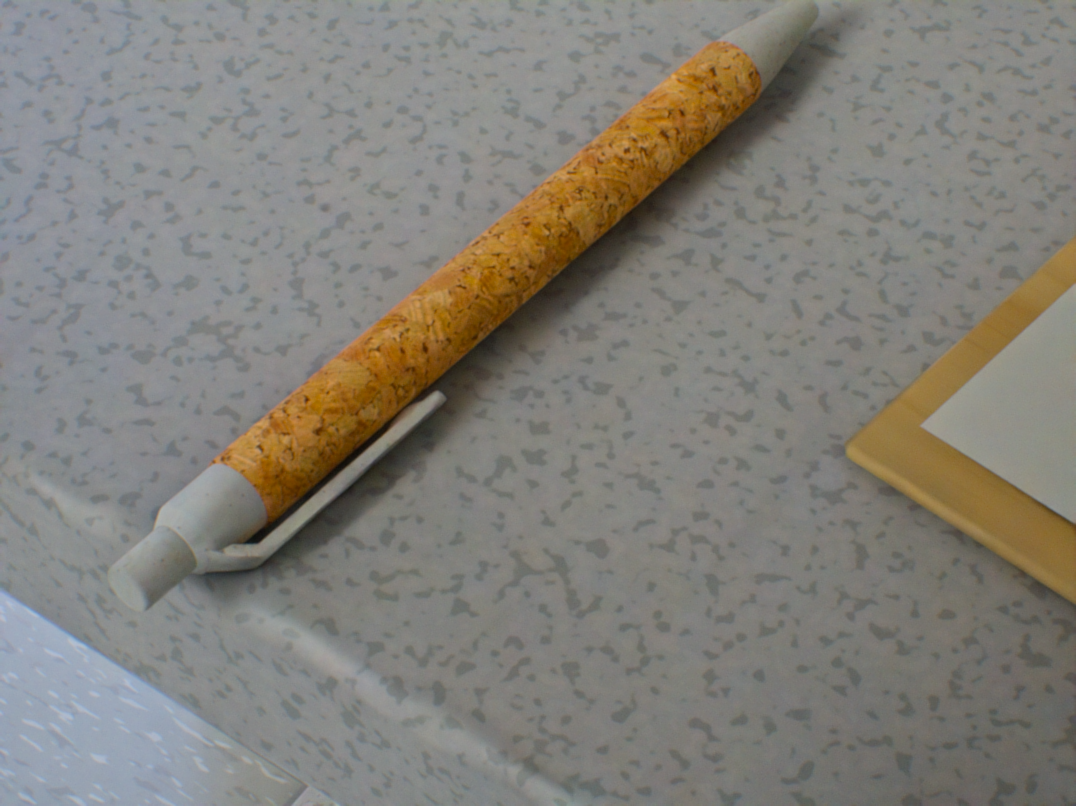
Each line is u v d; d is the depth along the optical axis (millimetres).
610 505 339
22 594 361
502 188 376
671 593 330
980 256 370
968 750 316
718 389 352
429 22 399
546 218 357
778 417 349
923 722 318
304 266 365
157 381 351
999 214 375
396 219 371
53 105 385
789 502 340
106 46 394
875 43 398
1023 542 333
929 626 327
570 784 311
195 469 341
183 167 377
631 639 325
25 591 360
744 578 332
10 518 349
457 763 318
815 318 361
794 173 380
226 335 356
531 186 376
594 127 385
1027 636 327
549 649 324
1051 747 316
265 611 327
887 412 346
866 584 332
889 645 325
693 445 346
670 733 316
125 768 1390
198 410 347
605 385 352
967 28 401
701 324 360
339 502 338
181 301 360
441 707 318
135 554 321
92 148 379
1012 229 373
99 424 345
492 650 323
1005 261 369
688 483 341
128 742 1400
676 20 401
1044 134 386
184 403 348
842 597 330
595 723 317
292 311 359
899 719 318
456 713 317
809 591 331
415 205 373
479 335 350
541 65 393
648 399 351
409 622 326
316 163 378
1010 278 367
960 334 360
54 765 1390
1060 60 397
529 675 321
